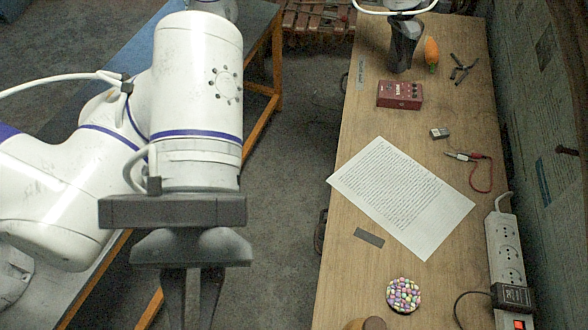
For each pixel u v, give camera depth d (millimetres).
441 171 1037
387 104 1148
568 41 724
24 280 981
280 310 1559
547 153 895
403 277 875
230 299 1580
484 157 1055
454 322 824
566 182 810
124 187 459
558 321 769
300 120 2117
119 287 1602
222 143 418
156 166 354
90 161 440
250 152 1992
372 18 1401
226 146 421
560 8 777
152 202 344
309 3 2149
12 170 407
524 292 785
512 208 1024
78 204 418
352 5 2134
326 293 853
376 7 1438
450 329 816
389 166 1042
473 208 976
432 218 958
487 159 1061
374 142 1087
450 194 997
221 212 347
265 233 1743
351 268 885
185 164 401
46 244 396
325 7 2203
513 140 1077
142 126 462
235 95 441
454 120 1137
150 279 1621
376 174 1027
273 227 1760
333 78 2302
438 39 1341
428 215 963
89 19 2571
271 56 2401
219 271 418
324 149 2010
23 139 433
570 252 762
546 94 941
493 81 1288
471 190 1005
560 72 895
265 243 1717
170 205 345
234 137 432
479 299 851
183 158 401
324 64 2369
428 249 913
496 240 885
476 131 1115
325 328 813
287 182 1895
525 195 968
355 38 1338
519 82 1094
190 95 411
